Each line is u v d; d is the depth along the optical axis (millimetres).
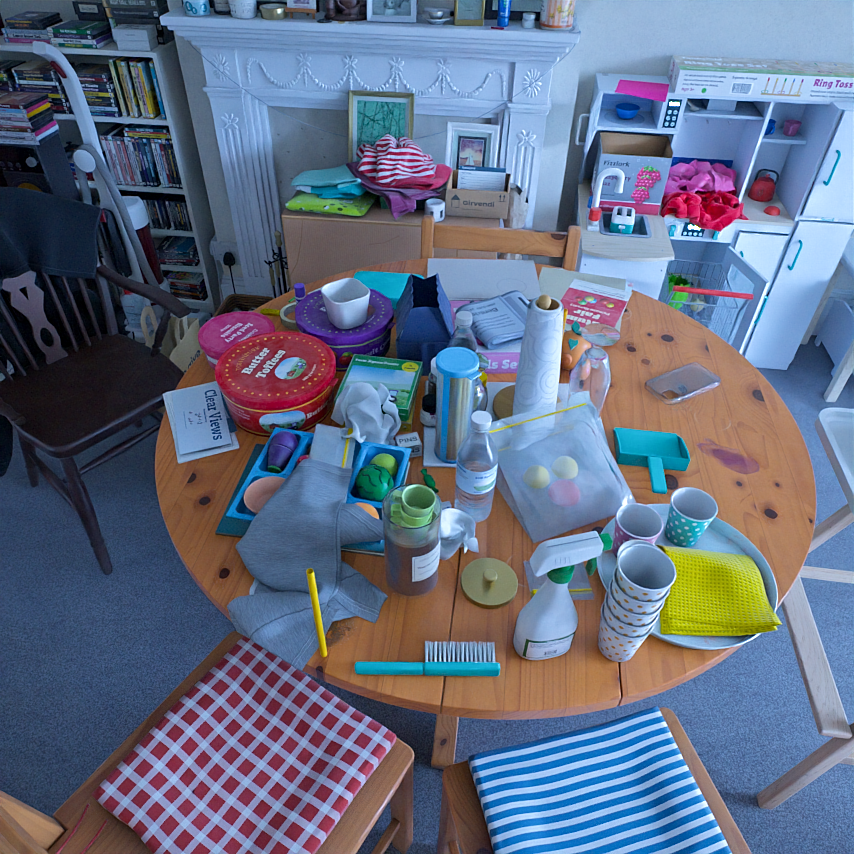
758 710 1670
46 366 1957
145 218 2490
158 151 2530
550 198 2396
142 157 2555
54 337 1952
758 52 2264
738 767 1568
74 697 1681
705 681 1726
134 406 1826
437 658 945
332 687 1706
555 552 801
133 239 2391
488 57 2031
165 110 2407
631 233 2277
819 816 1492
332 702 1182
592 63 2358
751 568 1037
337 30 1966
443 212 2025
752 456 1254
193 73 2290
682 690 1707
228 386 1241
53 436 1736
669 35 2269
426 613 999
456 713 904
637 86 2236
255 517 1061
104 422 1777
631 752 1125
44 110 2385
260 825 1048
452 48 2009
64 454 1713
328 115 2300
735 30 2232
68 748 1589
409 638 968
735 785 1539
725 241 2406
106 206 2364
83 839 1048
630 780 1101
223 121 2306
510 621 990
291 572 1029
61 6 2488
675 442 1277
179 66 2446
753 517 1143
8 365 2629
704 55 2293
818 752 1387
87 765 1560
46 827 1018
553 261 2877
